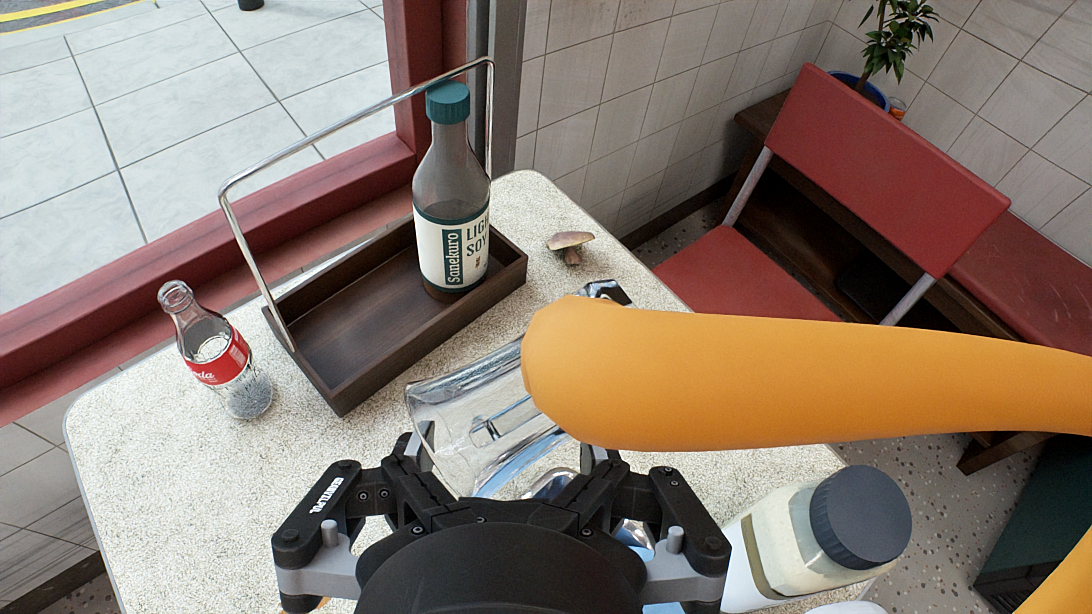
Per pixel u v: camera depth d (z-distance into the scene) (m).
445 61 0.811
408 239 0.616
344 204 0.891
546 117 0.970
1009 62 1.113
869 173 0.805
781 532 0.323
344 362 0.538
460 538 0.122
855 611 0.085
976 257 1.110
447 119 0.415
